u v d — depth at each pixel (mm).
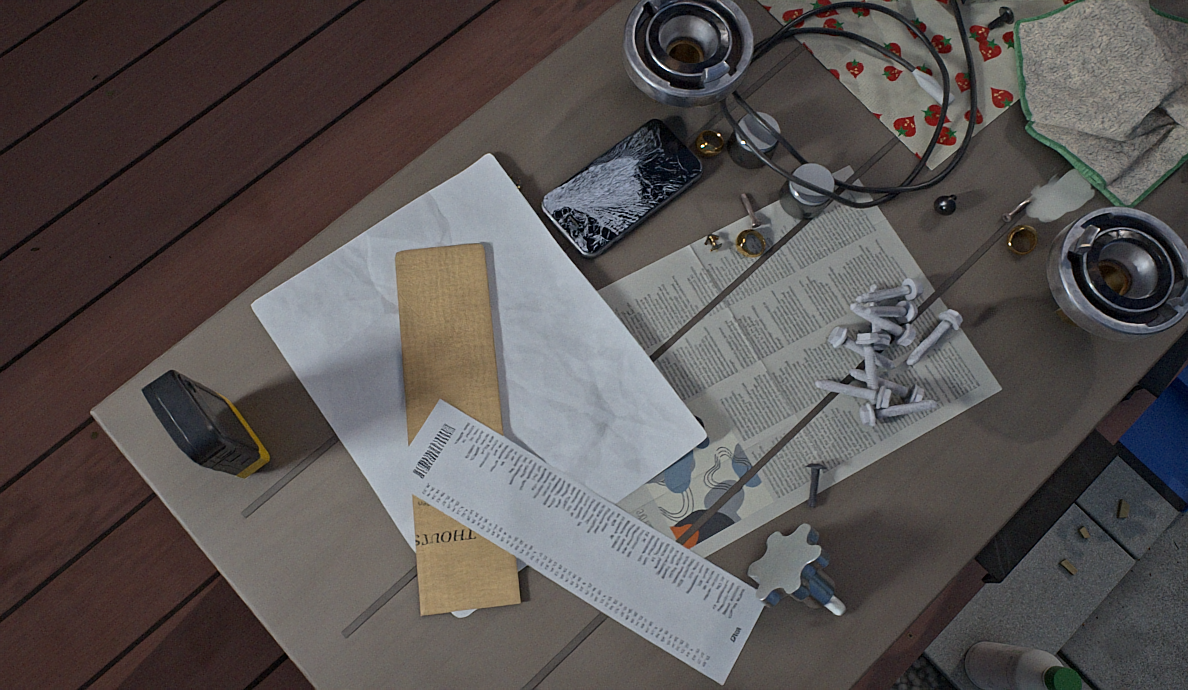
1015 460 599
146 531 1104
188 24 1300
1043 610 1496
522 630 559
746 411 602
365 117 1267
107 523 1105
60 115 1252
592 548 574
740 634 562
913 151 658
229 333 604
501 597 560
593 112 659
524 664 554
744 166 648
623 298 620
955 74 677
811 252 634
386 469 583
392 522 574
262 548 567
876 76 674
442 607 557
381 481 580
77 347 1164
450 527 570
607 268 626
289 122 1261
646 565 571
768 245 635
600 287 622
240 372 597
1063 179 657
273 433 587
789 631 565
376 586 563
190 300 1186
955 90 673
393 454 585
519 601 560
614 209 628
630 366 602
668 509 582
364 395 595
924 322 623
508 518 572
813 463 583
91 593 1083
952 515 588
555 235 631
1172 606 1525
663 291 623
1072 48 661
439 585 560
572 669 554
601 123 657
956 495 591
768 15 686
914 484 592
